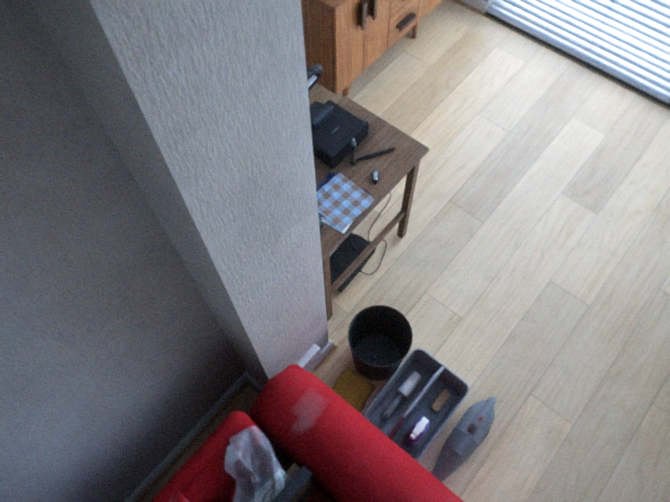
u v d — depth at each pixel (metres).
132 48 0.633
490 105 2.892
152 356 1.492
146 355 1.463
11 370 1.069
